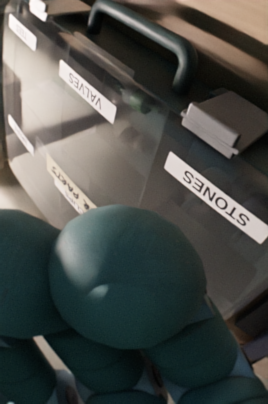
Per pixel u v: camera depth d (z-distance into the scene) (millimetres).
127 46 215
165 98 169
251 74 185
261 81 183
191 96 181
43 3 199
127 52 205
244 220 135
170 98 171
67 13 215
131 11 188
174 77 195
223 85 200
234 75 193
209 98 177
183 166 149
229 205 138
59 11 211
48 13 202
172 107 164
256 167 143
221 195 140
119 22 242
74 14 241
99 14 207
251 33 177
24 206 474
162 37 174
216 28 191
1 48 945
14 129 294
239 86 193
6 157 442
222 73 198
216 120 135
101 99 175
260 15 170
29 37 216
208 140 142
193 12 197
